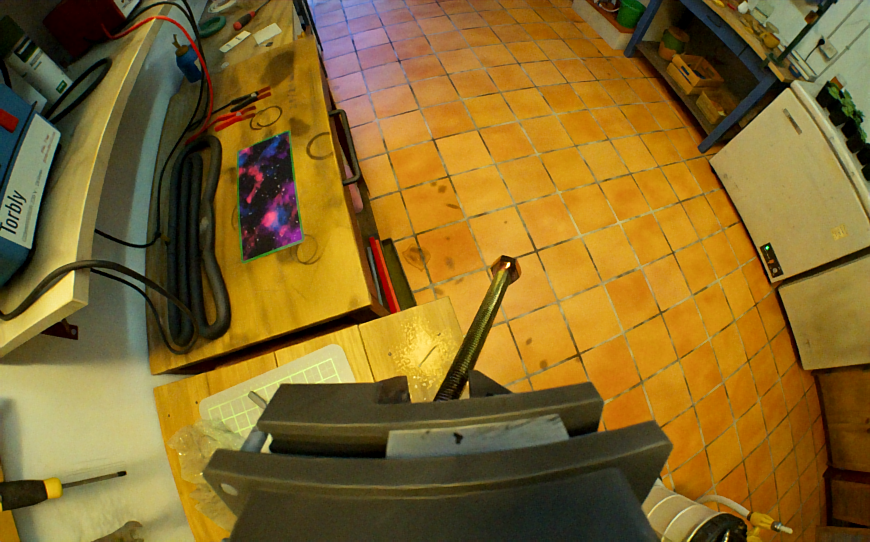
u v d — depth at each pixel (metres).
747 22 1.039
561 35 2.013
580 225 1.507
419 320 0.472
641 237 1.502
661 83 1.919
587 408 0.067
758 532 0.475
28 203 0.143
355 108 1.696
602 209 1.540
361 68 1.813
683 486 1.122
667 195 1.593
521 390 1.271
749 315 1.390
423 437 0.064
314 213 0.520
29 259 0.152
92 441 0.253
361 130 1.644
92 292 0.342
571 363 1.308
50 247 0.157
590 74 1.874
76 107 0.216
